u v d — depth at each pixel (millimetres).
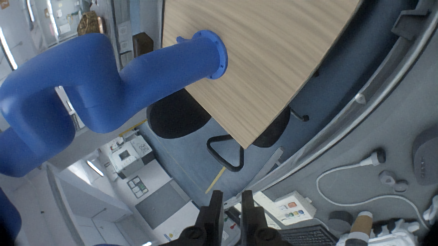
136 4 2349
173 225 5434
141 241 4670
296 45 244
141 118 2537
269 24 259
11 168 109
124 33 1259
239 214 865
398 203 195
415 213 151
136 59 272
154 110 806
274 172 753
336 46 839
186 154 3734
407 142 169
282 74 288
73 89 167
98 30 1411
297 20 222
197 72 336
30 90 111
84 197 2338
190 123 1057
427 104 125
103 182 5757
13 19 1384
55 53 139
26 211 869
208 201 4575
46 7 2005
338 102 982
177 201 6137
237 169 998
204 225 70
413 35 139
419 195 147
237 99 404
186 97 883
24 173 133
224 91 424
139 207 5568
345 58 828
